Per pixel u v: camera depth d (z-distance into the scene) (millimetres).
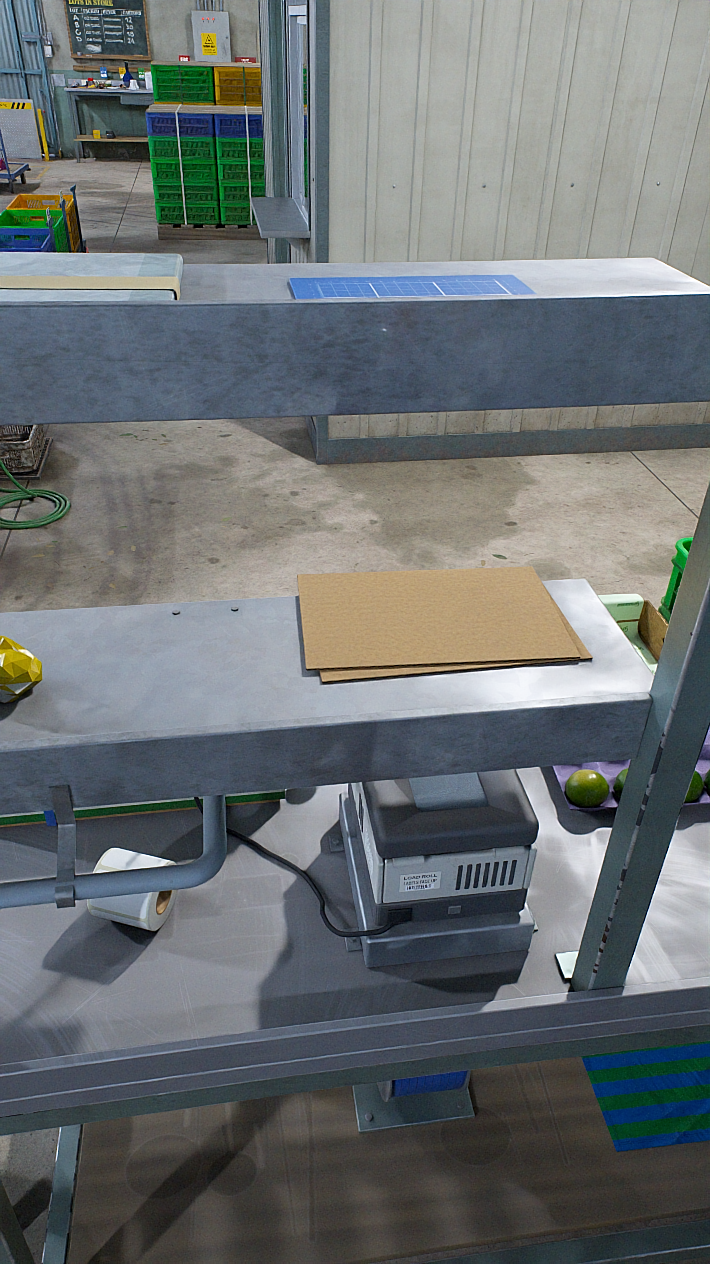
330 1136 1470
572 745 764
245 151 8200
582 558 3537
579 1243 1370
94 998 967
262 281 683
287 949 1021
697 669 694
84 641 850
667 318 555
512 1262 1348
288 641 856
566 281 700
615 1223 1386
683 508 3925
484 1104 1518
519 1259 1351
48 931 1036
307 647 839
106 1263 1322
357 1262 1332
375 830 921
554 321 546
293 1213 1377
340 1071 942
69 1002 963
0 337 506
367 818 977
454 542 3628
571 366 564
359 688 798
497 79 3444
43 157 12879
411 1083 1347
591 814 1207
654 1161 1452
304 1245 1343
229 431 4570
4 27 12039
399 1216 1377
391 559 3502
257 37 12473
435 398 563
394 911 965
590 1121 1500
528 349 554
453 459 4330
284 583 3334
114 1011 955
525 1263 1347
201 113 7995
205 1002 965
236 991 976
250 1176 1419
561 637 861
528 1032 947
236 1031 938
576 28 3383
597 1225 1381
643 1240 1377
